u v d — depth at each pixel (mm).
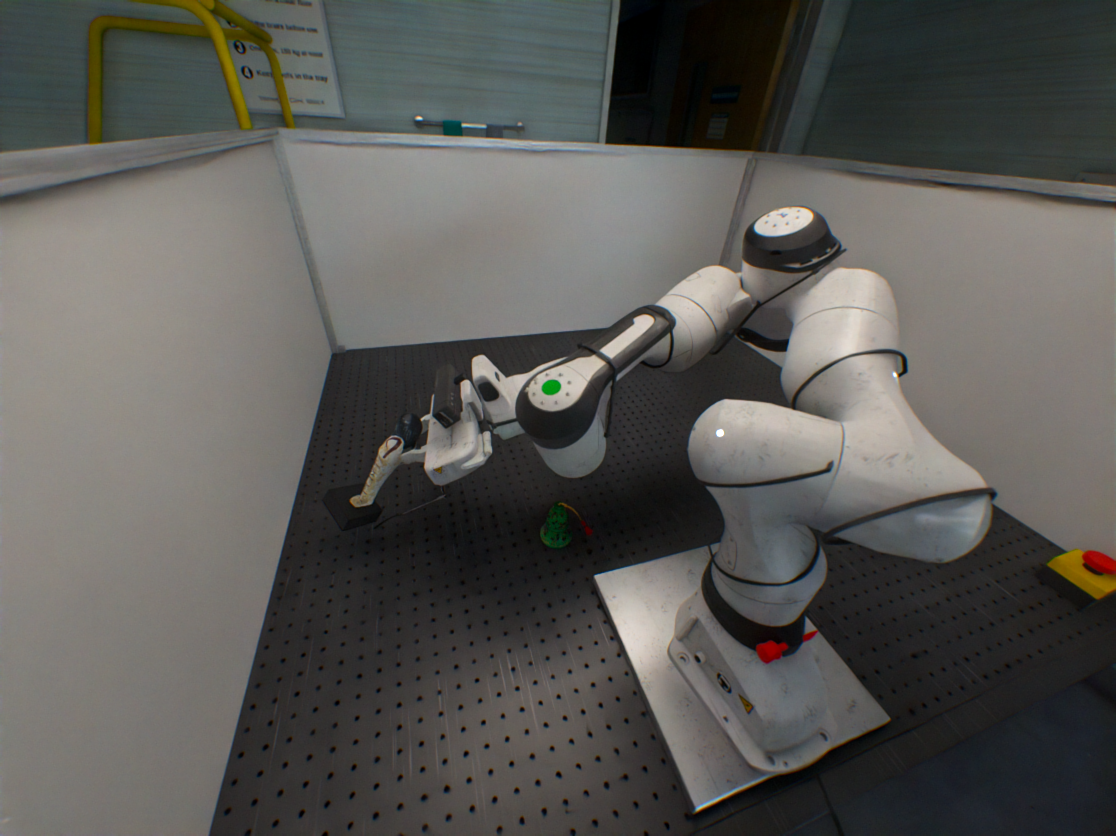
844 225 1117
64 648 304
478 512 801
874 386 407
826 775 499
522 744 506
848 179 1091
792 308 564
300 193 1063
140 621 378
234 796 456
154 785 369
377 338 1331
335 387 1139
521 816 454
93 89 1262
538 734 515
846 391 428
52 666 293
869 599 691
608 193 1297
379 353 1313
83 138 1352
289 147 1007
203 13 896
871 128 1783
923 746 528
